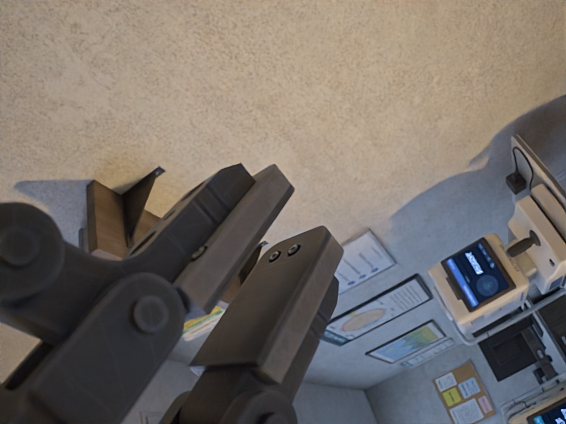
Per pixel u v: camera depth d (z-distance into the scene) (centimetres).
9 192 86.7
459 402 387.5
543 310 341.3
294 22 77.1
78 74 71.3
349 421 352.6
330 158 113.0
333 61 87.4
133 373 5.1
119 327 5.1
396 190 136.0
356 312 215.9
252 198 7.6
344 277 176.1
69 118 77.9
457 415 383.3
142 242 7.4
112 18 65.3
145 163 94.0
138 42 70.5
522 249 112.0
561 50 104.2
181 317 5.8
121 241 89.7
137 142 88.5
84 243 98.5
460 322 118.5
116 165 91.6
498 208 173.8
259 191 7.8
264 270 9.4
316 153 109.6
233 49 78.0
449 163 133.0
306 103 94.8
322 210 131.9
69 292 5.3
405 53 91.0
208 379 7.4
